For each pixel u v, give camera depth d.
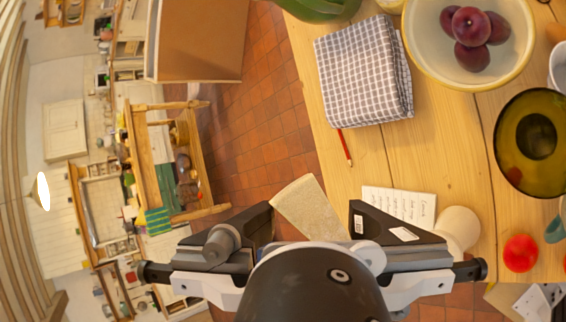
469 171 0.347
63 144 2.957
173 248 3.805
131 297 3.670
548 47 0.211
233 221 0.157
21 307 1.324
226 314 3.817
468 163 0.346
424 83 0.369
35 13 1.608
